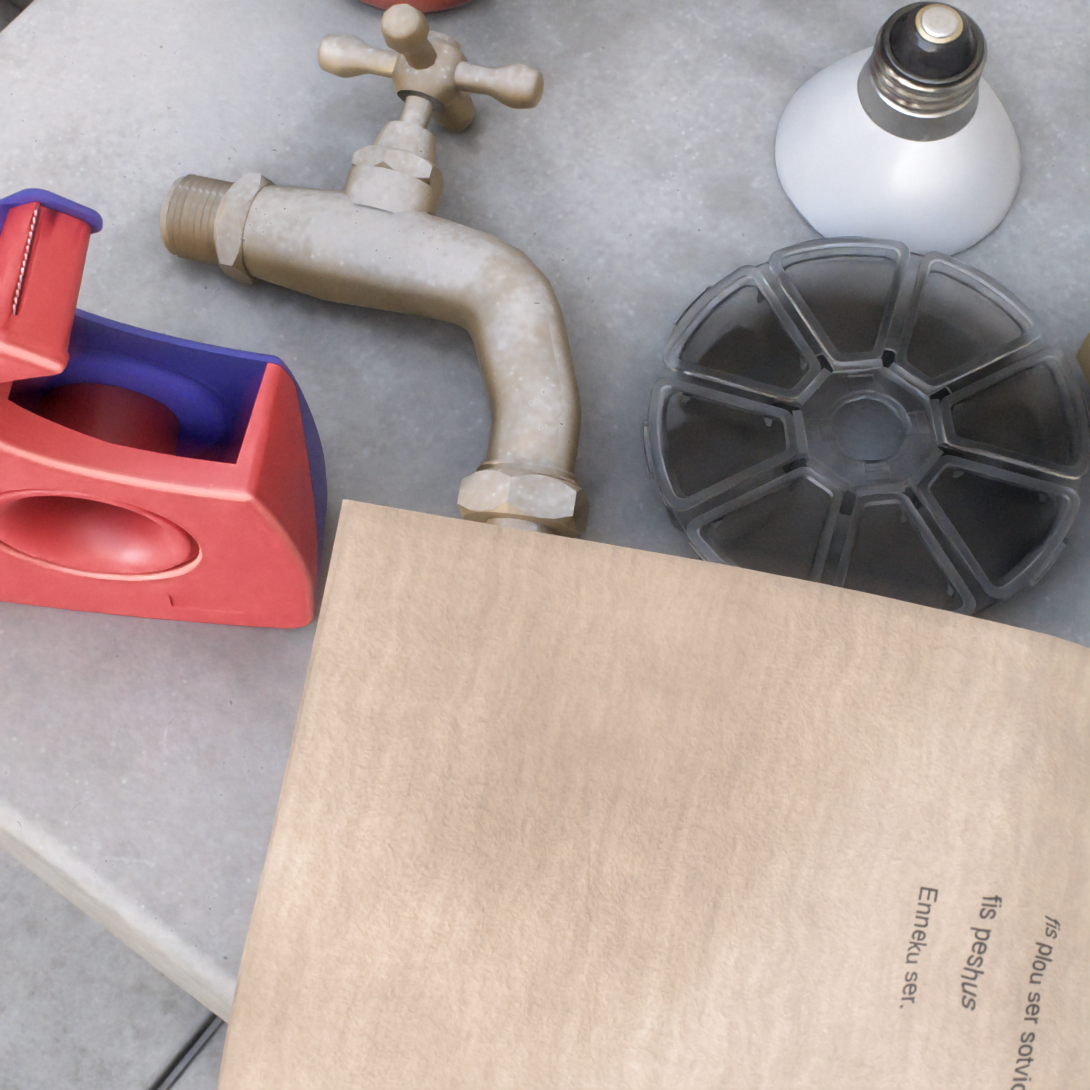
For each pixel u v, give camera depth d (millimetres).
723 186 547
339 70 525
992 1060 404
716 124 554
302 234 506
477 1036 411
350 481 513
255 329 528
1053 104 558
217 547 452
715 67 561
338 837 389
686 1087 417
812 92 541
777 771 419
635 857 411
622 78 559
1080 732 428
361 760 386
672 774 411
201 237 517
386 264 501
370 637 385
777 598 418
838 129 527
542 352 491
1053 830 420
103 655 495
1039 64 563
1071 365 529
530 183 546
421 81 514
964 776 423
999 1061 404
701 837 415
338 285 508
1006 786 422
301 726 383
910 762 425
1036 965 411
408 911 397
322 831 388
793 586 419
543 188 545
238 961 468
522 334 492
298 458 450
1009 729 426
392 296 505
